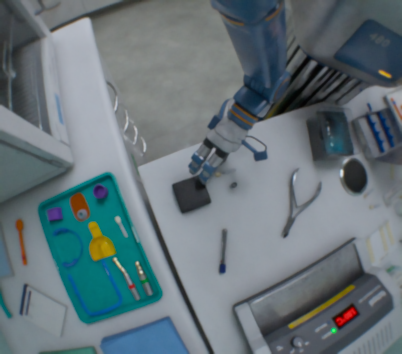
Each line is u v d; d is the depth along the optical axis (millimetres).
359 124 563
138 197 530
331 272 476
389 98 626
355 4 245
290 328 411
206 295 499
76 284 479
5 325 440
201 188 511
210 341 480
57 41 585
